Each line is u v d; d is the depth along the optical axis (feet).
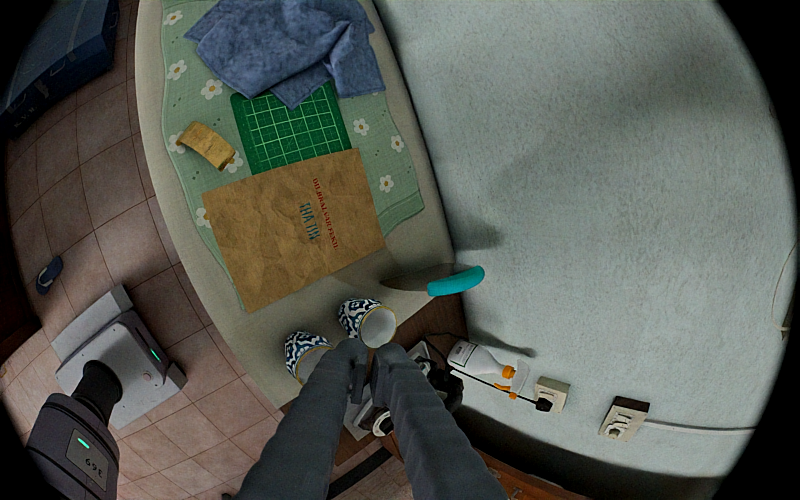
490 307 2.000
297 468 0.217
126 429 1.885
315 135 1.250
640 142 0.728
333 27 1.066
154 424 2.280
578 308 1.354
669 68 0.407
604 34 0.588
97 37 0.794
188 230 0.931
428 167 1.788
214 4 0.757
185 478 2.372
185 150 0.876
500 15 0.922
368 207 1.481
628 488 0.978
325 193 1.312
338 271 1.414
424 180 1.760
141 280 2.425
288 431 0.290
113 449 0.748
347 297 1.458
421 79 1.546
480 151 1.498
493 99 1.258
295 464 0.224
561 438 1.792
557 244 1.343
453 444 0.306
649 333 0.940
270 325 1.189
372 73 1.408
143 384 1.831
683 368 0.700
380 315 1.428
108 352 1.571
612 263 1.080
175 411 2.577
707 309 0.559
